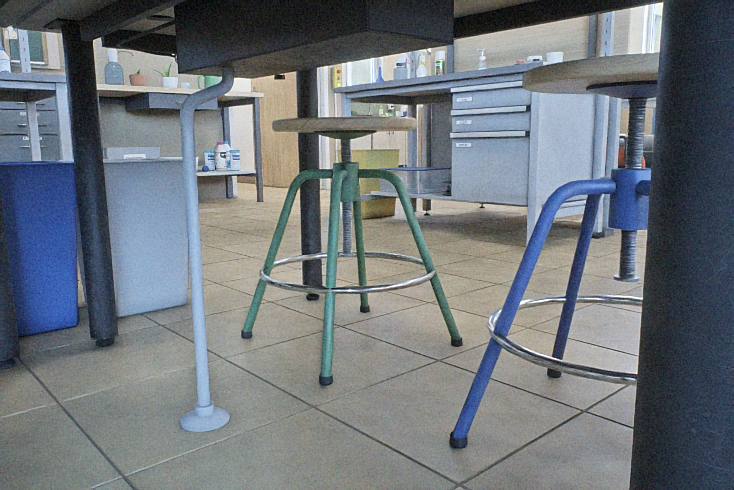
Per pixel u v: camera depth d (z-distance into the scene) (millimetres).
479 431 951
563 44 3024
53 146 3964
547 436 932
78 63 1262
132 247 1594
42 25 1275
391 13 674
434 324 1514
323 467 851
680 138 176
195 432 960
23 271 1430
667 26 181
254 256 2470
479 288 1881
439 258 2377
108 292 1359
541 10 1102
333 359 1277
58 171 1443
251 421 996
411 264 2267
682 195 177
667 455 189
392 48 772
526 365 1229
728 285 169
